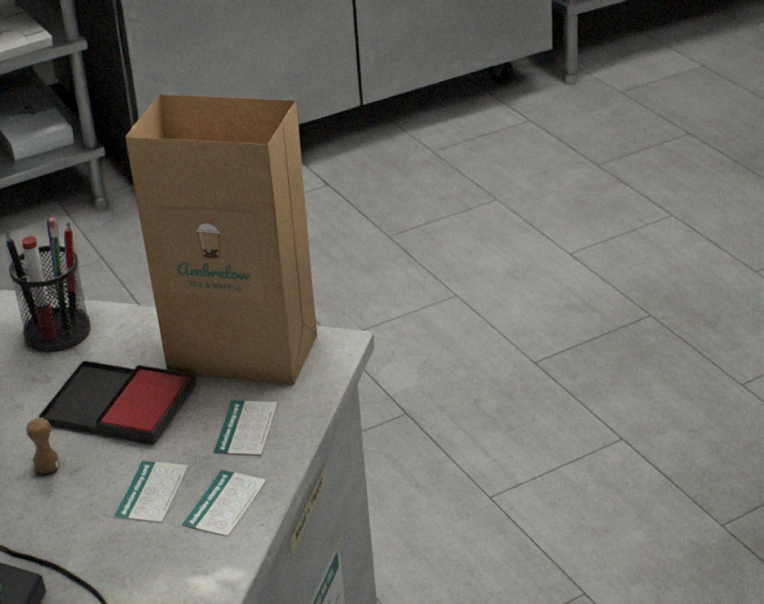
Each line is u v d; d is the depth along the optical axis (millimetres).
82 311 1798
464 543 2676
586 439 2899
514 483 2805
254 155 1512
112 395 1664
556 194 3697
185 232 1585
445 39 3891
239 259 1588
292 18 3637
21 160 3647
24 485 1544
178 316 1652
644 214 3592
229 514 1489
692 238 3487
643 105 4078
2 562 1445
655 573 2574
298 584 1611
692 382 3026
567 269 3410
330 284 3420
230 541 1456
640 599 2524
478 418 2977
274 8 3599
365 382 3101
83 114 3625
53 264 1757
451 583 2592
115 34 3503
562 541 2662
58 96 4227
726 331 3166
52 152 3671
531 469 2835
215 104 1608
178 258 1607
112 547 1457
